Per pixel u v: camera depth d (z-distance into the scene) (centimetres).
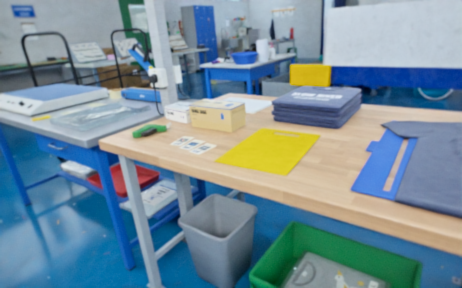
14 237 194.0
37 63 512.4
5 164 310.9
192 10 823.3
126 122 145.2
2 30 520.2
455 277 142.5
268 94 314.5
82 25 630.5
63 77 607.0
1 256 177.6
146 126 121.5
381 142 95.5
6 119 169.4
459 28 204.5
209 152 98.4
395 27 225.2
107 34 679.4
